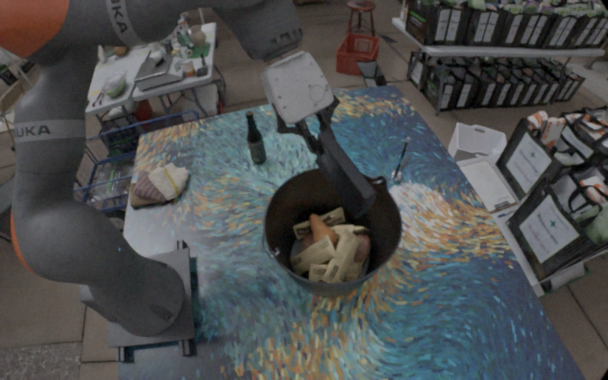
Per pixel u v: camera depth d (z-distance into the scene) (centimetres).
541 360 60.1
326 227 80.2
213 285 82.3
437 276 79.9
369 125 121.6
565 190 98.3
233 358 69.1
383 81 253.8
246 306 78.1
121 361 65.5
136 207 101.3
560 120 102.2
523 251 109.1
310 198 84.5
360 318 74.4
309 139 49.5
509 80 245.5
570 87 261.9
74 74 43.4
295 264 80.7
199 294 80.6
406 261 83.7
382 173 105.0
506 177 134.5
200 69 190.4
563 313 140.5
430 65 259.8
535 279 101.4
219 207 99.5
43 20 31.8
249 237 91.8
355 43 334.6
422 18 191.7
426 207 95.0
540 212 96.5
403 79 302.7
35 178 39.7
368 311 75.5
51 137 39.2
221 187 104.9
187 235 93.2
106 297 53.3
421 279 79.8
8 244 194.3
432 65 265.0
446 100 254.6
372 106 129.8
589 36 209.4
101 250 45.5
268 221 71.8
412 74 290.7
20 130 37.0
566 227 83.7
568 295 146.9
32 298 164.4
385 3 480.0
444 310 73.4
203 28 248.0
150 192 99.3
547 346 62.0
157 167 113.4
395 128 119.9
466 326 69.6
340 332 72.5
